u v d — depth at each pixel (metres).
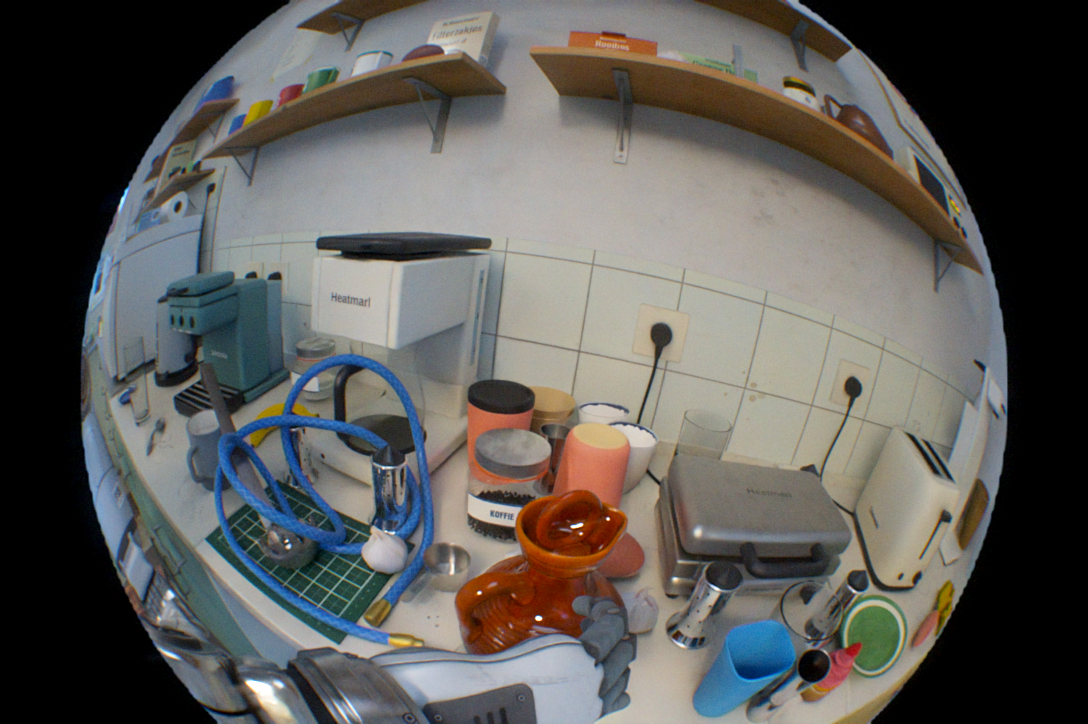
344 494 0.504
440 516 0.506
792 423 0.671
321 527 0.428
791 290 0.605
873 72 0.248
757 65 0.453
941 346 0.507
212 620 0.516
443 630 0.340
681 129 0.560
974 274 0.362
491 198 0.680
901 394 0.578
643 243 0.649
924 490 0.325
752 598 0.406
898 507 0.387
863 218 0.507
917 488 0.345
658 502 0.530
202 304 0.474
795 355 0.632
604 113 0.581
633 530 0.530
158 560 0.854
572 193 0.647
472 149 0.654
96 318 0.771
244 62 0.604
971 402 0.479
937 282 0.459
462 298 0.574
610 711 0.154
